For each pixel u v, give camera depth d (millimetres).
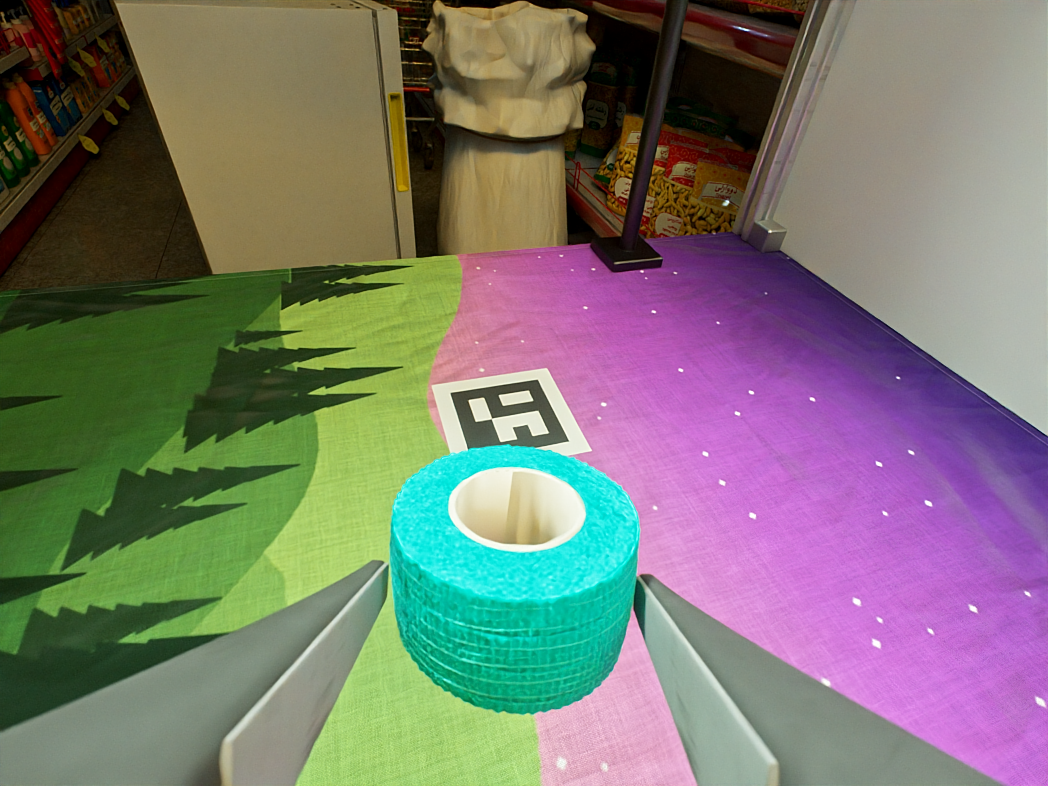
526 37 1053
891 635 282
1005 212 417
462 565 109
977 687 266
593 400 406
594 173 1594
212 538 294
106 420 353
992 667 274
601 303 514
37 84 2257
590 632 110
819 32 510
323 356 421
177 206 2244
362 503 319
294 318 456
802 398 427
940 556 323
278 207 1116
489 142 1195
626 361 446
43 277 1769
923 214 475
